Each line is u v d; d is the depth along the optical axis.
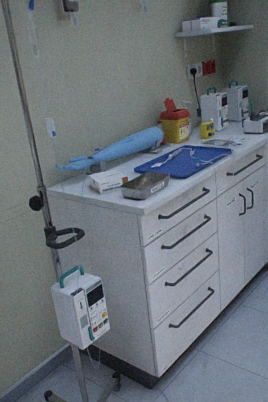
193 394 1.844
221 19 2.528
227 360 2.013
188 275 1.874
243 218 2.238
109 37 2.026
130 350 1.882
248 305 2.394
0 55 1.599
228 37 2.796
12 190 1.739
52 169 1.886
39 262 1.912
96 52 1.977
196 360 2.037
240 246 2.259
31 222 1.841
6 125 1.669
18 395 1.924
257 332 2.173
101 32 1.981
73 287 1.326
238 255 2.257
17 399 1.923
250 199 2.263
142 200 1.586
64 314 1.348
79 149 1.993
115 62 2.085
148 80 2.304
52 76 1.804
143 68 2.256
